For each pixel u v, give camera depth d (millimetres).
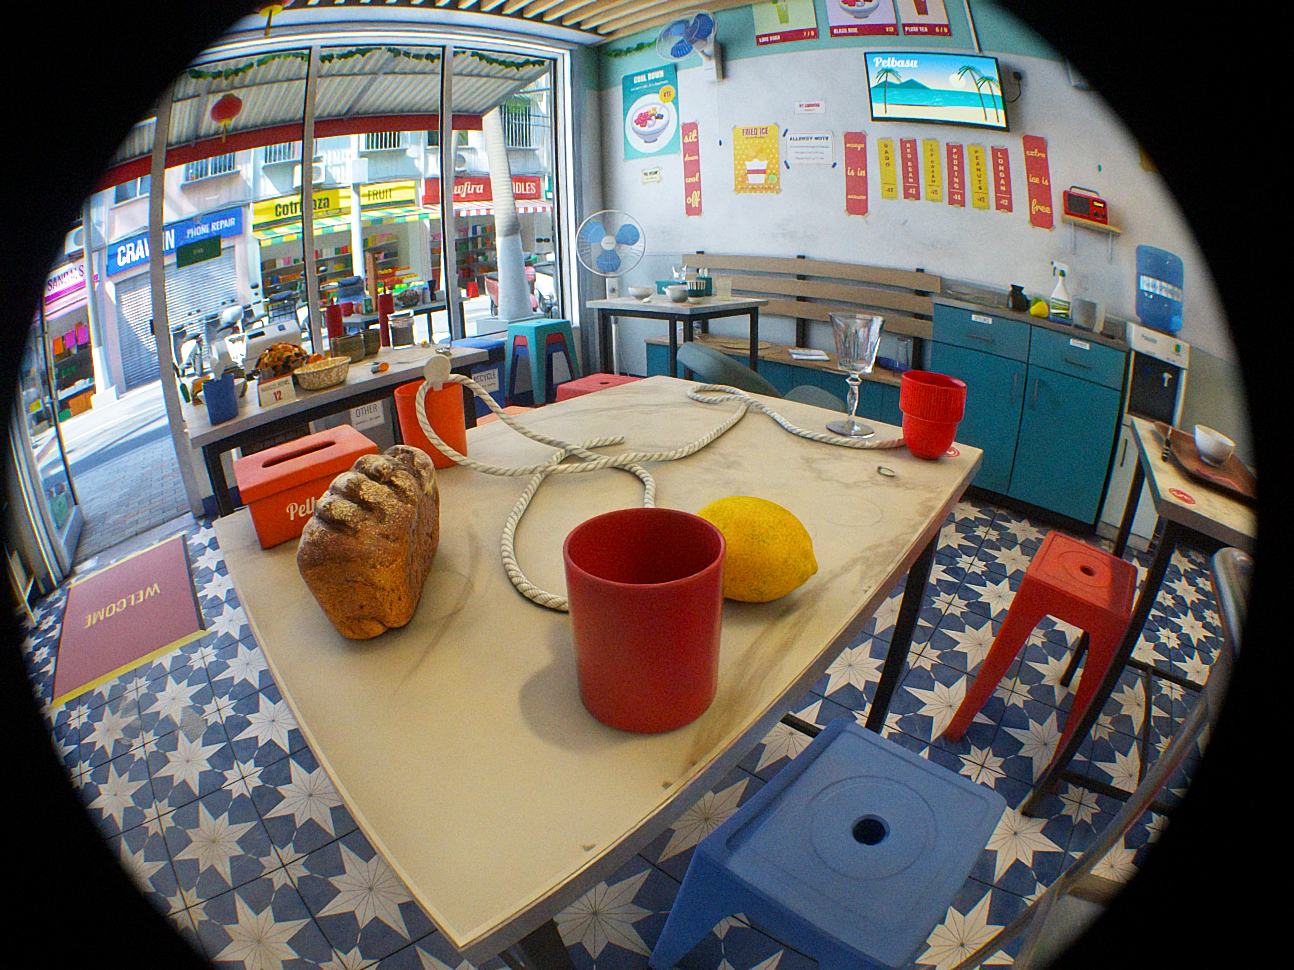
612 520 322
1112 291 1663
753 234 2947
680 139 2990
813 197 2603
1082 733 717
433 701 317
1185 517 494
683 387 973
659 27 2675
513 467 658
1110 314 1712
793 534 370
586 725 302
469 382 651
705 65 2564
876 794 537
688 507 548
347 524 332
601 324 2581
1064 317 1673
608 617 265
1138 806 261
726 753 283
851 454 668
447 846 224
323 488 516
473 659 355
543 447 716
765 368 2791
